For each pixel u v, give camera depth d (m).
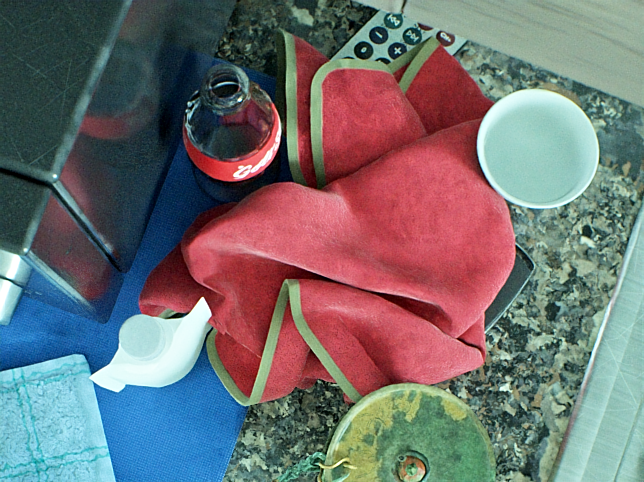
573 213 0.788
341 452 0.716
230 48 0.791
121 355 0.683
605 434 0.781
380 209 0.757
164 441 0.781
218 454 0.780
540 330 0.785
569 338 0.785
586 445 0.780
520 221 0.788
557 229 0.787
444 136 0.753
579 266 0.787
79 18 0.525
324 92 0.752
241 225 0.730
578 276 0.786
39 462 0.772
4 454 0.767
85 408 0.778
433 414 0.716
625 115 0.790
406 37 0.781
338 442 0.716
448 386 0.784
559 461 0.780
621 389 0.782
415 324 0.740
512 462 0.783
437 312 0.754
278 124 0.688
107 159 0.598
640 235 0.783
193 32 0.680
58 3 0.525
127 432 0.781
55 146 0.523
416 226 0.754
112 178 0.625
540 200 0.767
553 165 0.776
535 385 0.784
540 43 0.183
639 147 0.789
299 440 0.783
